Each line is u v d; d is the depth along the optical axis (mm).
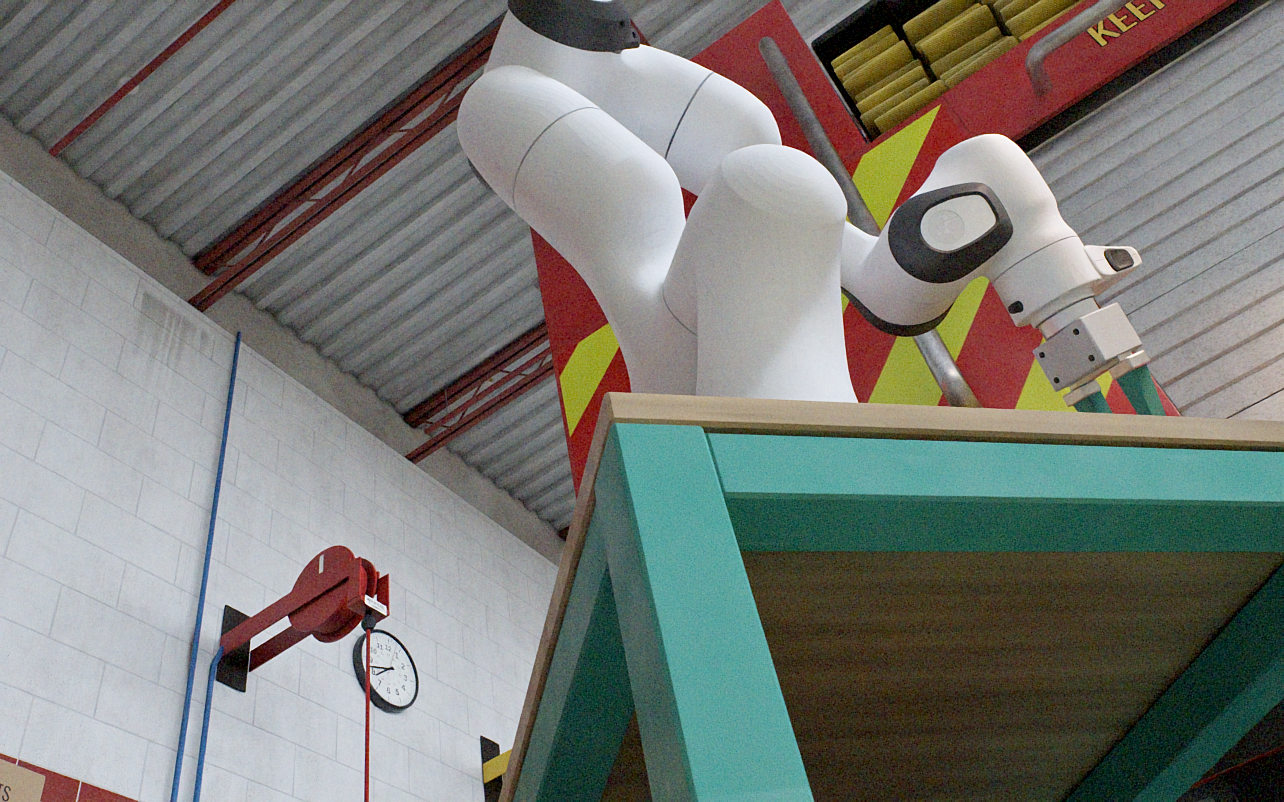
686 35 5269
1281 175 1373
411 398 6481
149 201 5309
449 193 5585
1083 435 441
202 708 4110
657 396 400
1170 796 624
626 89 1013
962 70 1816
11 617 3632
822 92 1955
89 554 4040
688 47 5307
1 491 3859
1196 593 540
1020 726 604
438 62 5096
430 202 5627
